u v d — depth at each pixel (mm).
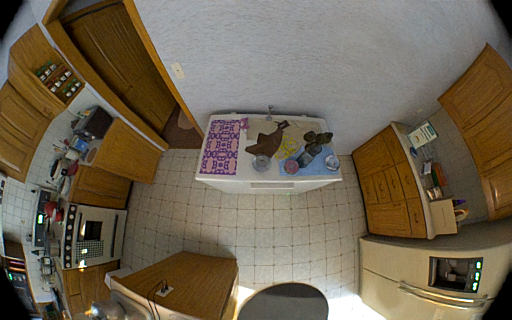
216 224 1256
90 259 431
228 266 896
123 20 583
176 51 479
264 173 678
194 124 1086
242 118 837
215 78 673
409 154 696
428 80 380
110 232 816
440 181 474
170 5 267
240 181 662
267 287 925
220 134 795
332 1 262
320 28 384
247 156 725
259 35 448
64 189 395
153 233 1129
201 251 1098
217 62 575
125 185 1218
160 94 1684
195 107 897
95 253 503
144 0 203
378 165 1094
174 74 608
